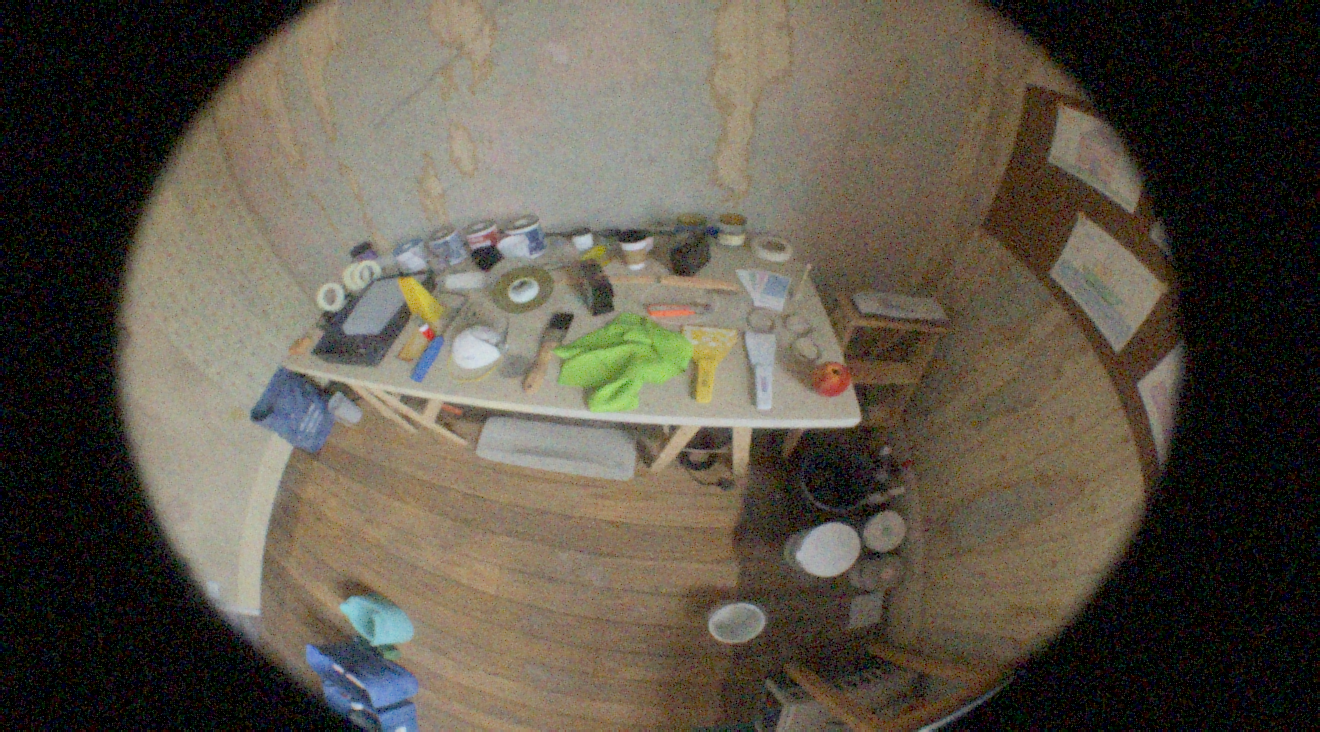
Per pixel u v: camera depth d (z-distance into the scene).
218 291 0.614
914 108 0.438
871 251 0.909
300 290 1.263
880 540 0.742
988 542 0.395
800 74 0.463
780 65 0.452
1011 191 0.397
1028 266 0.418
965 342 0.717
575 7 0.329
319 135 0.514
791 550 0.834
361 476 1.096
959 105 0.356
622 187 0.845
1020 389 0.467
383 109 0.519
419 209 0.903
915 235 0.806
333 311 0.798
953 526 0.570
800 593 0.761
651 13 0.354
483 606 0.741
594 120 0.655
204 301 0.520
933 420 0.843
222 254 0.584
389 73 0.402
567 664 0.583
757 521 0.998
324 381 1.508
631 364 0.540
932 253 0.845
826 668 0.465
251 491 0.708
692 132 0.672
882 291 1.050
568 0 0.305
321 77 0.287
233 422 0.720
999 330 0.563
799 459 1.160
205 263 0.473
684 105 0.602
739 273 0.758
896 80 0.383
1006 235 0.475
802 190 0.776
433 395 0.553
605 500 1.094
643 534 0.993
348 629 0.449
